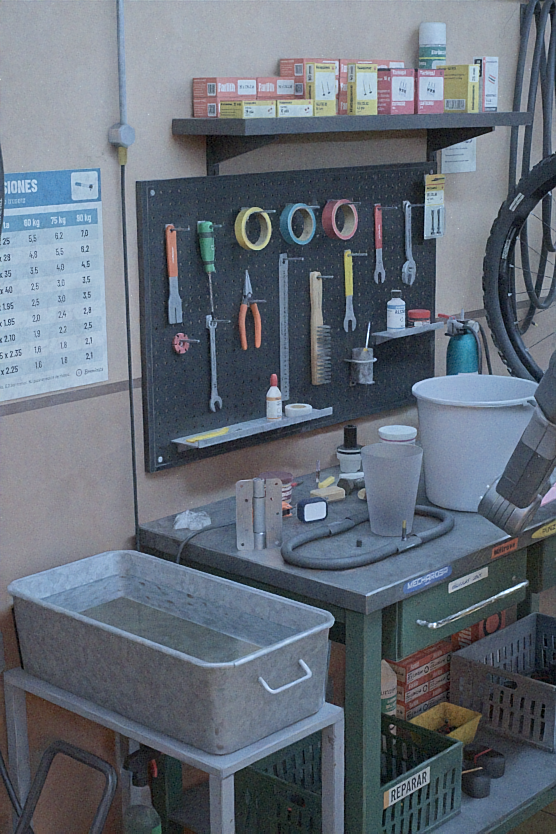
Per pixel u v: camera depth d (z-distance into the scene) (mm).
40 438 2692
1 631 2690
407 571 2585
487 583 2768
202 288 2928
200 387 2966
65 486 2755
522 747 3280
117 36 2661
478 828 2917
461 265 3628
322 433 3313
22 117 2551
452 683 3415
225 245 2959
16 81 2530
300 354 3186
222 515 2943
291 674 2376
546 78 3587
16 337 2610
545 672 3591
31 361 2644
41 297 2639
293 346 3165
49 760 2575
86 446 2780
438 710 3350
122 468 2860
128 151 2749
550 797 3104
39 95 2572
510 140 3670
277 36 3007
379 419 3467
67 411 2731
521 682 3270
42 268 2631
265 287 3095
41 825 2837
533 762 3204
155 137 2795
